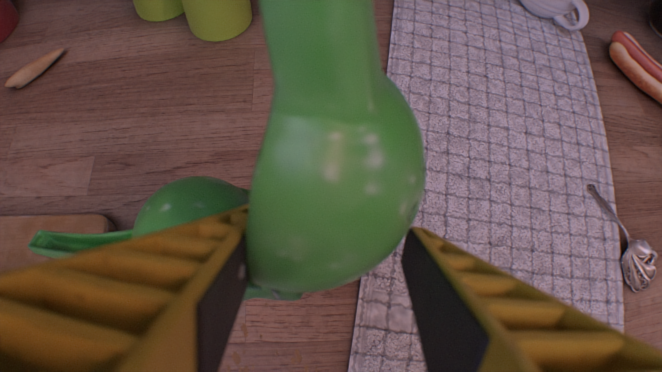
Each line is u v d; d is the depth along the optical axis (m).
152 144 0.366
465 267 0.084
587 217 0.341
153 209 0.132
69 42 0.425
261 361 0.289
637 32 0.471
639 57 0.401
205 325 0.052
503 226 0.336
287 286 0.086
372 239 0.080
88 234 0.198
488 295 0.072
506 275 0.074
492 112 0.388
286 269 0.080
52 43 0.425
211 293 0.055
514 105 0.393
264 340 0.296
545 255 0.325
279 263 0.079
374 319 0.301
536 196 0.349
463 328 0.058
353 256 0.080
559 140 0.377
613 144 0.383
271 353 0.292
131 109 0.383
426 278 0.082
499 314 0.060
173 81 0.399
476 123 0.381
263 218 0.073
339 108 0.071
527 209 0.343
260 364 0.288
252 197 0.073
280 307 0.307
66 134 0.369
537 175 0.359
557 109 0.394
